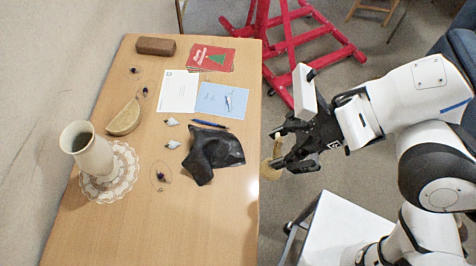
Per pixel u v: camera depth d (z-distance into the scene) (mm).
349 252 769
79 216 686
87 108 855
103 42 918
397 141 399
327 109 416
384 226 841
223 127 837
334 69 2041
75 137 618
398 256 558
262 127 1747
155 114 860
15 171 560
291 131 533
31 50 580
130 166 765
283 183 1563
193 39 1042
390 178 1601
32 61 587
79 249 644
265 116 1790
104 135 814
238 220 706
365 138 366
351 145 362
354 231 832
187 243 670
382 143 1727
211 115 866
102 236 664
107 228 676
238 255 661
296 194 1533
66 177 757
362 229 835
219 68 956
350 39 2238
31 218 616
